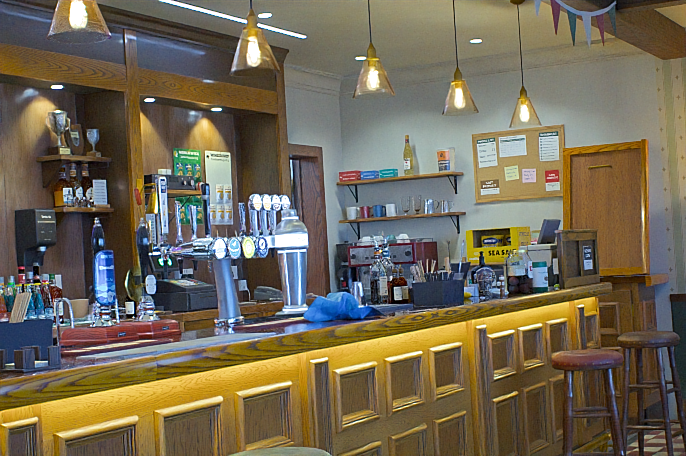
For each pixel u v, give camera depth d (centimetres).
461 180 900.2
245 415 377.2
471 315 514.0
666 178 825.8
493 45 835.8
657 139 828.7
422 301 533.1
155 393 336.3
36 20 598.9
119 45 655.3
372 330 432.1
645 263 779.2
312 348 394.6
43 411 296.9
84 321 608.7
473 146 893.4
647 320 811.9
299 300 501.3
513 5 702.0
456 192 901.6
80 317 620.8
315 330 398.0
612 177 807.3
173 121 746.1
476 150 892.9
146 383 333.1
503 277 567.0
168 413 337.7
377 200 934.8
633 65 836.5
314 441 405.0
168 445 341.8
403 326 454.8
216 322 453.0
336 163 940.5
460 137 900.4
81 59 626.0
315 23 721.0
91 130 658.0
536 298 587.1
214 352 345.0
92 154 658.0
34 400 280.3
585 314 683.4
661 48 774.6
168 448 341.7
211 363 343.5
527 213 874.9
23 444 287.0
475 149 893.2
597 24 676.3
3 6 579.3
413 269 537.4
